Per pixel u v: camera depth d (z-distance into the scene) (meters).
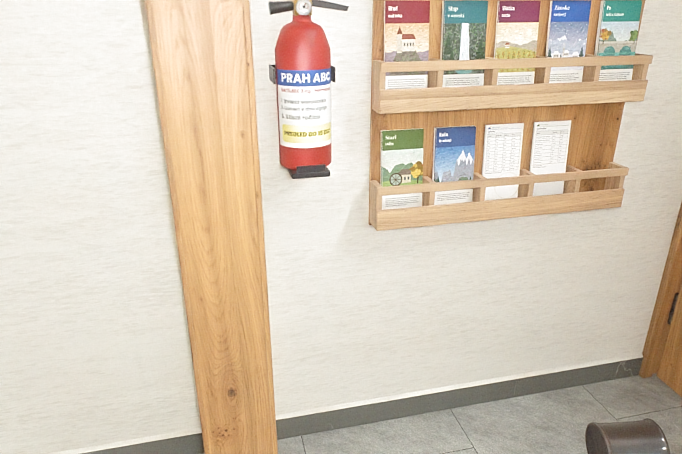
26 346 1.209
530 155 1.317
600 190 1.340
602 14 1.208
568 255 1.482
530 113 1.273
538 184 1.333
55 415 1.292
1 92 1.008
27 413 1.272
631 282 1.577
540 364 1.616
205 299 0.961
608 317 1.609
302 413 1.462
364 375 1.471
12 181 1.072
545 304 1.530
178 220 0.902
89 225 1.141
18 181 1.074
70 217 1.125
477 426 1.518
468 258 1.406
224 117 0.849
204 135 0.853
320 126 1.059
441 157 1.243
